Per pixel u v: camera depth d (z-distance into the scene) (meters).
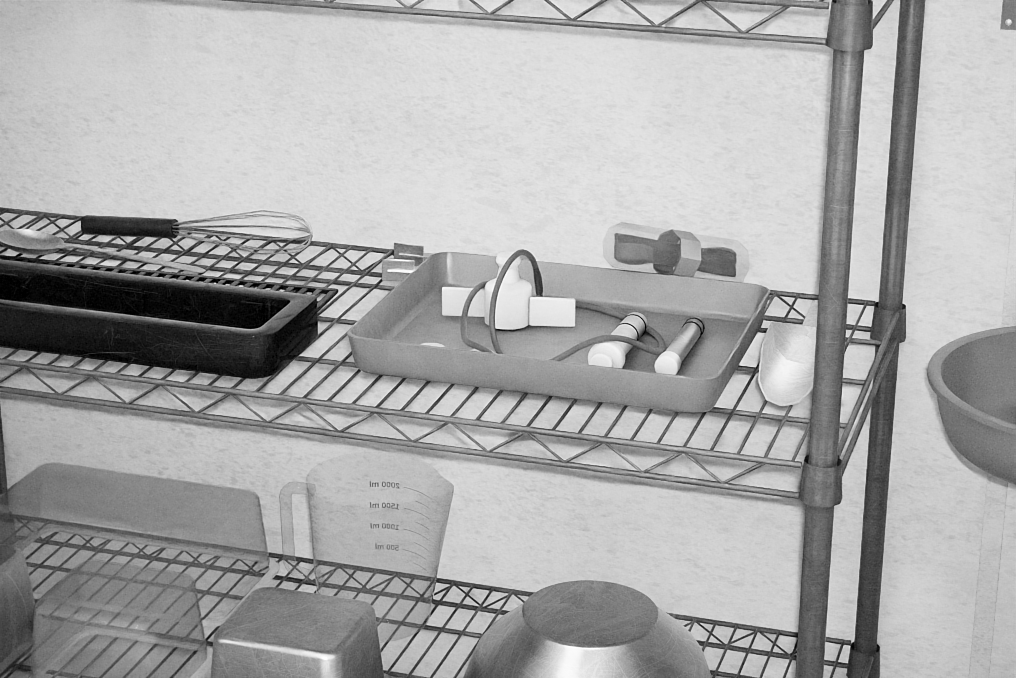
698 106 2.233
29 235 2.377
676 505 2.398
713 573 2.412
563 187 2.310
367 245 2.405
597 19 2.235
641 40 2.228
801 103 2.199
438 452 2.467
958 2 2.117
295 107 2.374
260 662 2.156
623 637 2.148
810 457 1.842
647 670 2.136
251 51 2.367
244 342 2.000
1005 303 2.203
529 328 2.138
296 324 2.056
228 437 2.547
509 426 1.916
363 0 2.307
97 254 2.370
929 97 2.157
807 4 1.706
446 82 2.310
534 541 2.468
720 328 2.141
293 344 2.054
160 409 2.022
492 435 2.438
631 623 2.175
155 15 2.388
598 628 2.165
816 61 2.180
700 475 2.376
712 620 2.413
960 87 2.144
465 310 2.115
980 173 2.168
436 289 2.238
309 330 2.090
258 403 2.518
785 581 2.388
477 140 2.322
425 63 2.310
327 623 2.192
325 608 2.222
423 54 2.307
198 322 2.132
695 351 2.081
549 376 1.962
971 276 2.206
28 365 2.050
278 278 2.454
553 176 2.309
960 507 2.296
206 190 2.443
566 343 2.099
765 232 2.258
